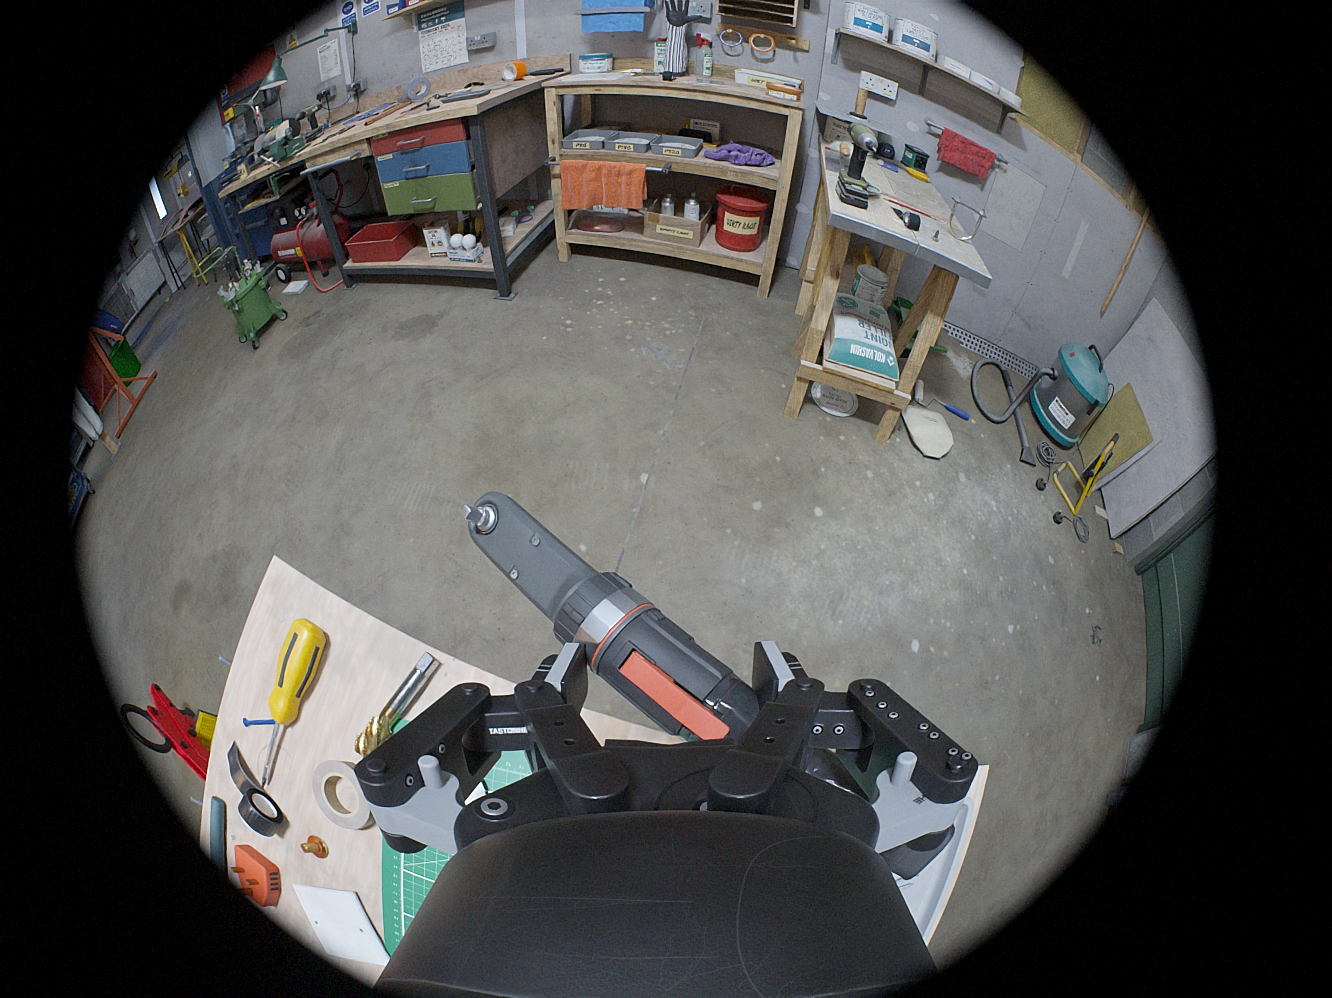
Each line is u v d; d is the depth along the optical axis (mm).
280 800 231
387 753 82
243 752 247
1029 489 1367
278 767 250
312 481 1340
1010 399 1603
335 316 1838
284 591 345
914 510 1319
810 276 1642
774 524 1293
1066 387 1302
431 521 1278
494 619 1137
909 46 764
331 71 1298
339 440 1433
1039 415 1499
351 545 1225
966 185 1254
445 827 68
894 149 1288
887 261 1653
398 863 224
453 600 1158
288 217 1698
